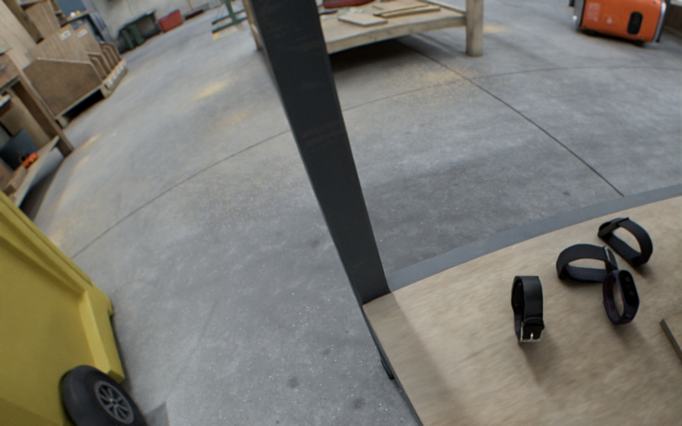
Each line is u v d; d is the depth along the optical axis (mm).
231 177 869
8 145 972
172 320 694
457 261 473
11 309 343
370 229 347
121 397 553
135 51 2442
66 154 1188
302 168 859
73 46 1090
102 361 572
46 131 980
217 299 707
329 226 321
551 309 433
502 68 1096
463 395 396
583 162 863
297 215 788
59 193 1020
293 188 828
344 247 349
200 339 673
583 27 1299
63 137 1100
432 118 936
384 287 432
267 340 668
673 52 1358
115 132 1185
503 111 953
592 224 486
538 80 1056
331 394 629
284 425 610
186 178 894
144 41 2610
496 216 772
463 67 1098
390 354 413
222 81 1230
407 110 960
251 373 644
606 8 1148
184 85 1304
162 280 738
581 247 410
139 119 1194
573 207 788
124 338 684
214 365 652
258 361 653
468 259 475
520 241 487
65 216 923
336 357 653
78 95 1384
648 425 385
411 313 431
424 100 985
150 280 741
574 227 483
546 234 476
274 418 614
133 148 1052
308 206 798
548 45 1234
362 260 377
